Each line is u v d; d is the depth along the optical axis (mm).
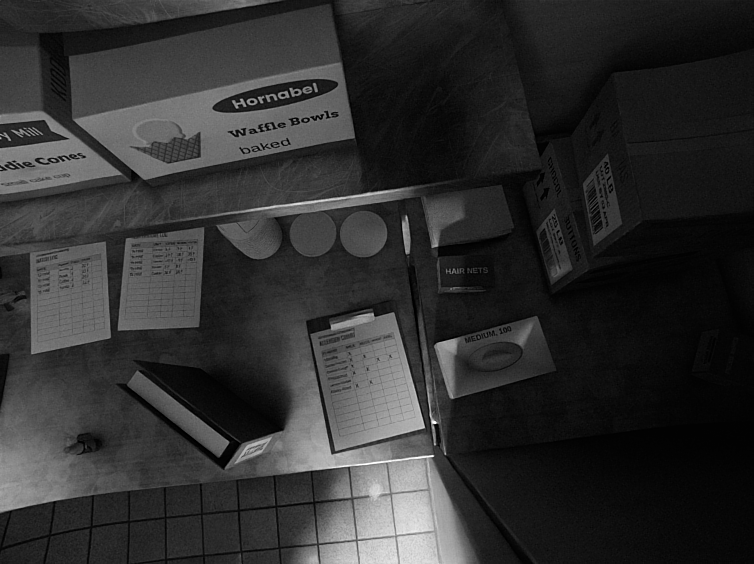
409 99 657
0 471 1118
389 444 1066
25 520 1961
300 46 489
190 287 1187
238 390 1120
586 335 1089
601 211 828
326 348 1122
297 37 492
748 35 897
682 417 1032
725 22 849
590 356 1077
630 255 881
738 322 1098
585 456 1139
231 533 1886
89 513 1945
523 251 1146
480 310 1120
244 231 1015
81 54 508
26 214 660
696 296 1090
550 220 1025
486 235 1134
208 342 1152
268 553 1859
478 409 1069
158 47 503
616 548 540
